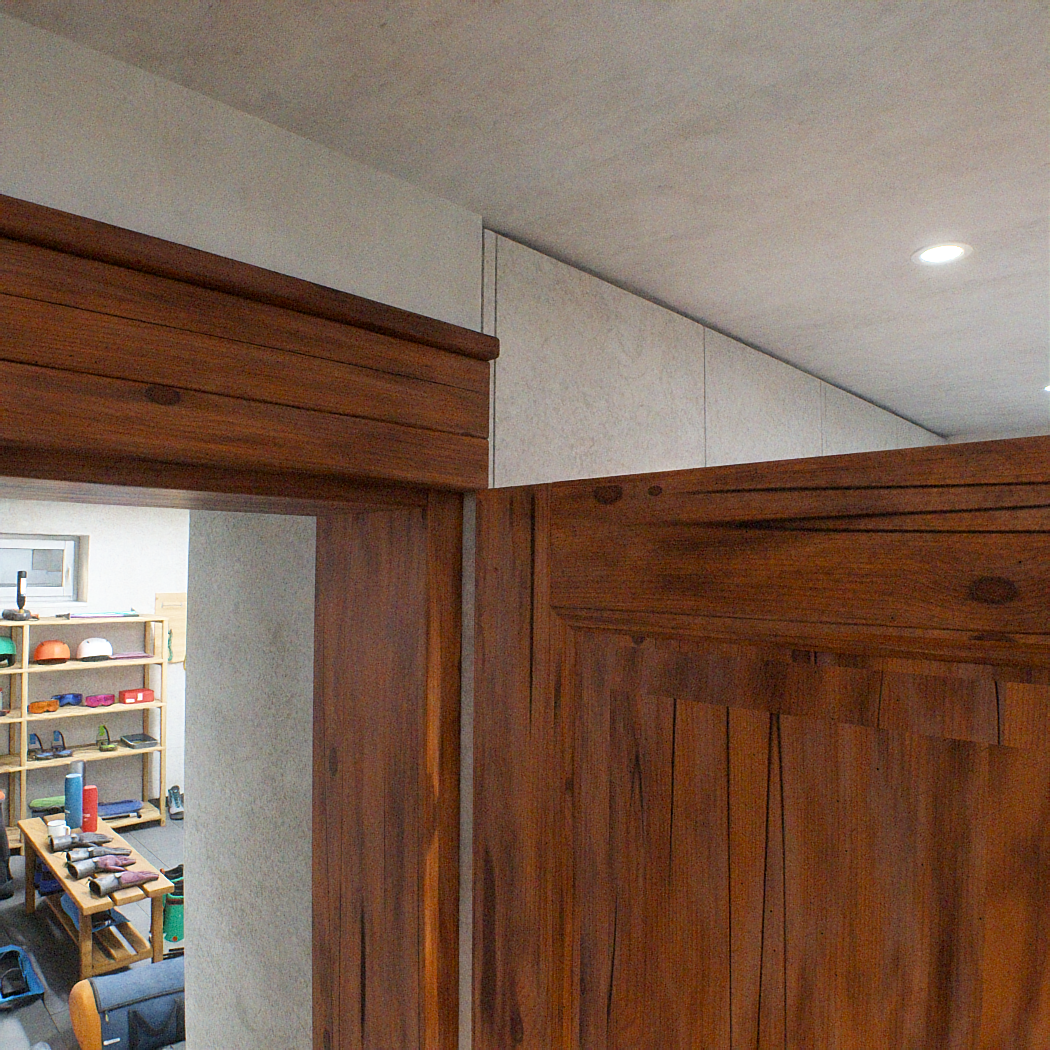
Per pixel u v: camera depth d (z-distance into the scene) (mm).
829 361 1633
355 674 1025
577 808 766
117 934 3422
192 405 671
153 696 4992
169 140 675
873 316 1328
